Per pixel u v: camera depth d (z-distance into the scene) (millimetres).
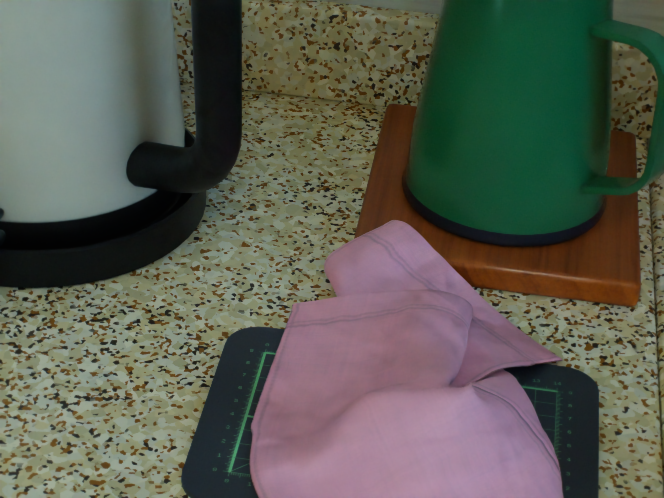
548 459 714
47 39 782
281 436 736
